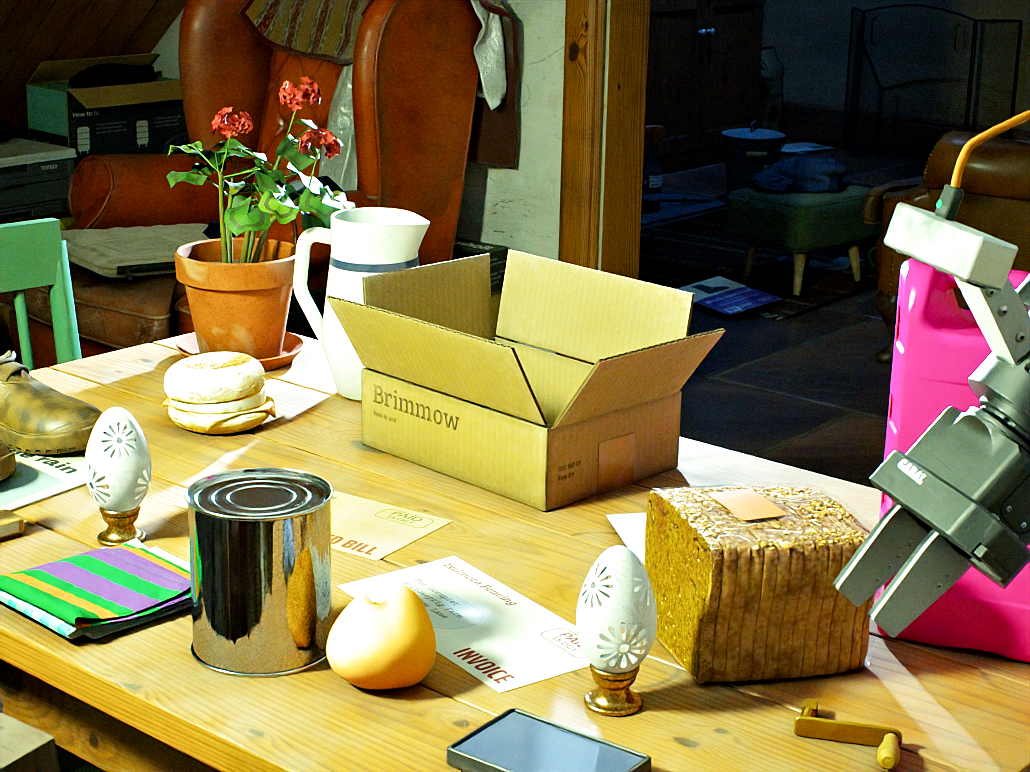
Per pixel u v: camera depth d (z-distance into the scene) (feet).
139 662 4.085
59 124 14.490
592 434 5.140
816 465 13.066
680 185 24.111
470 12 12.412
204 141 13.310
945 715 3.914
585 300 5.646
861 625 4.073
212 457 5.472
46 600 4.199
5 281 6.724
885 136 27.200
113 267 11.415
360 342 5.434
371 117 11.816
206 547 3.974
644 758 3.628
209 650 4.048
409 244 5.897
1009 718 3.905
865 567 3.377
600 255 12.712
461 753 3.621
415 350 5.221
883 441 13.656
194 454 5.495
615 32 12.305
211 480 4.167
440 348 5.106
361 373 5.555
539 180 12.945
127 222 12.861
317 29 12.902
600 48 12.281
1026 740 3.808
